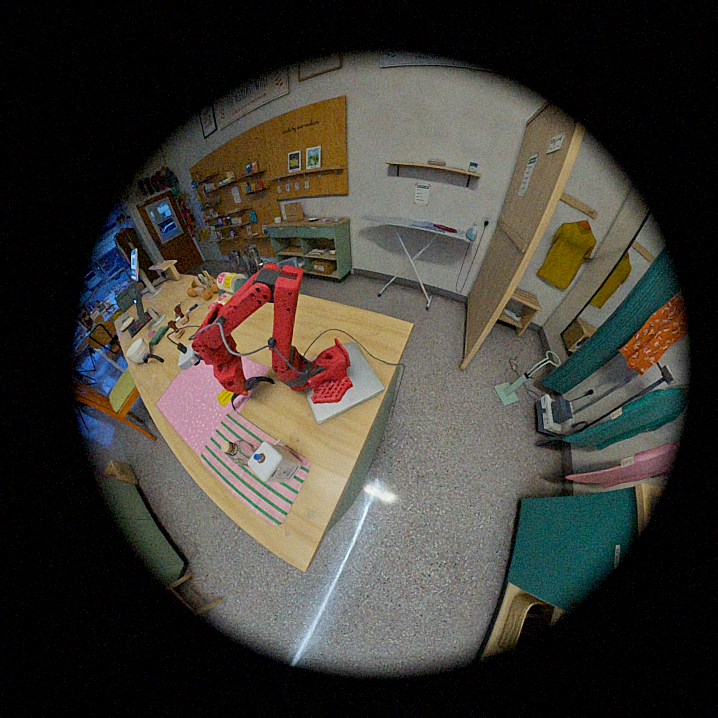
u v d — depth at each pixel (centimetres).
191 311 54.1
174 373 36.5
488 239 151.2
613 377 77.6
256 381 32.6
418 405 134.1
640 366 49.2
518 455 109.9
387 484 100.8
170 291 67.6
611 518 28.0
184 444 26.3
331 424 33.0
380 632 45.2
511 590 50.0
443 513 90.0
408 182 136.9
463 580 63.7
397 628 46.9
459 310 209.2
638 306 49.4
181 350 19.8
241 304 15.7
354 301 208.3
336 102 80.1
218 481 23.8
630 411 40.5
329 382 35.3
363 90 70.5
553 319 169.3
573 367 102.9
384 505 93.2
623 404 57.9
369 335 47.2
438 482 101.7
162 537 47.5
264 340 45.0
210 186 160.0
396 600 58.4
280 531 21.0
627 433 51.3
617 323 64.4
